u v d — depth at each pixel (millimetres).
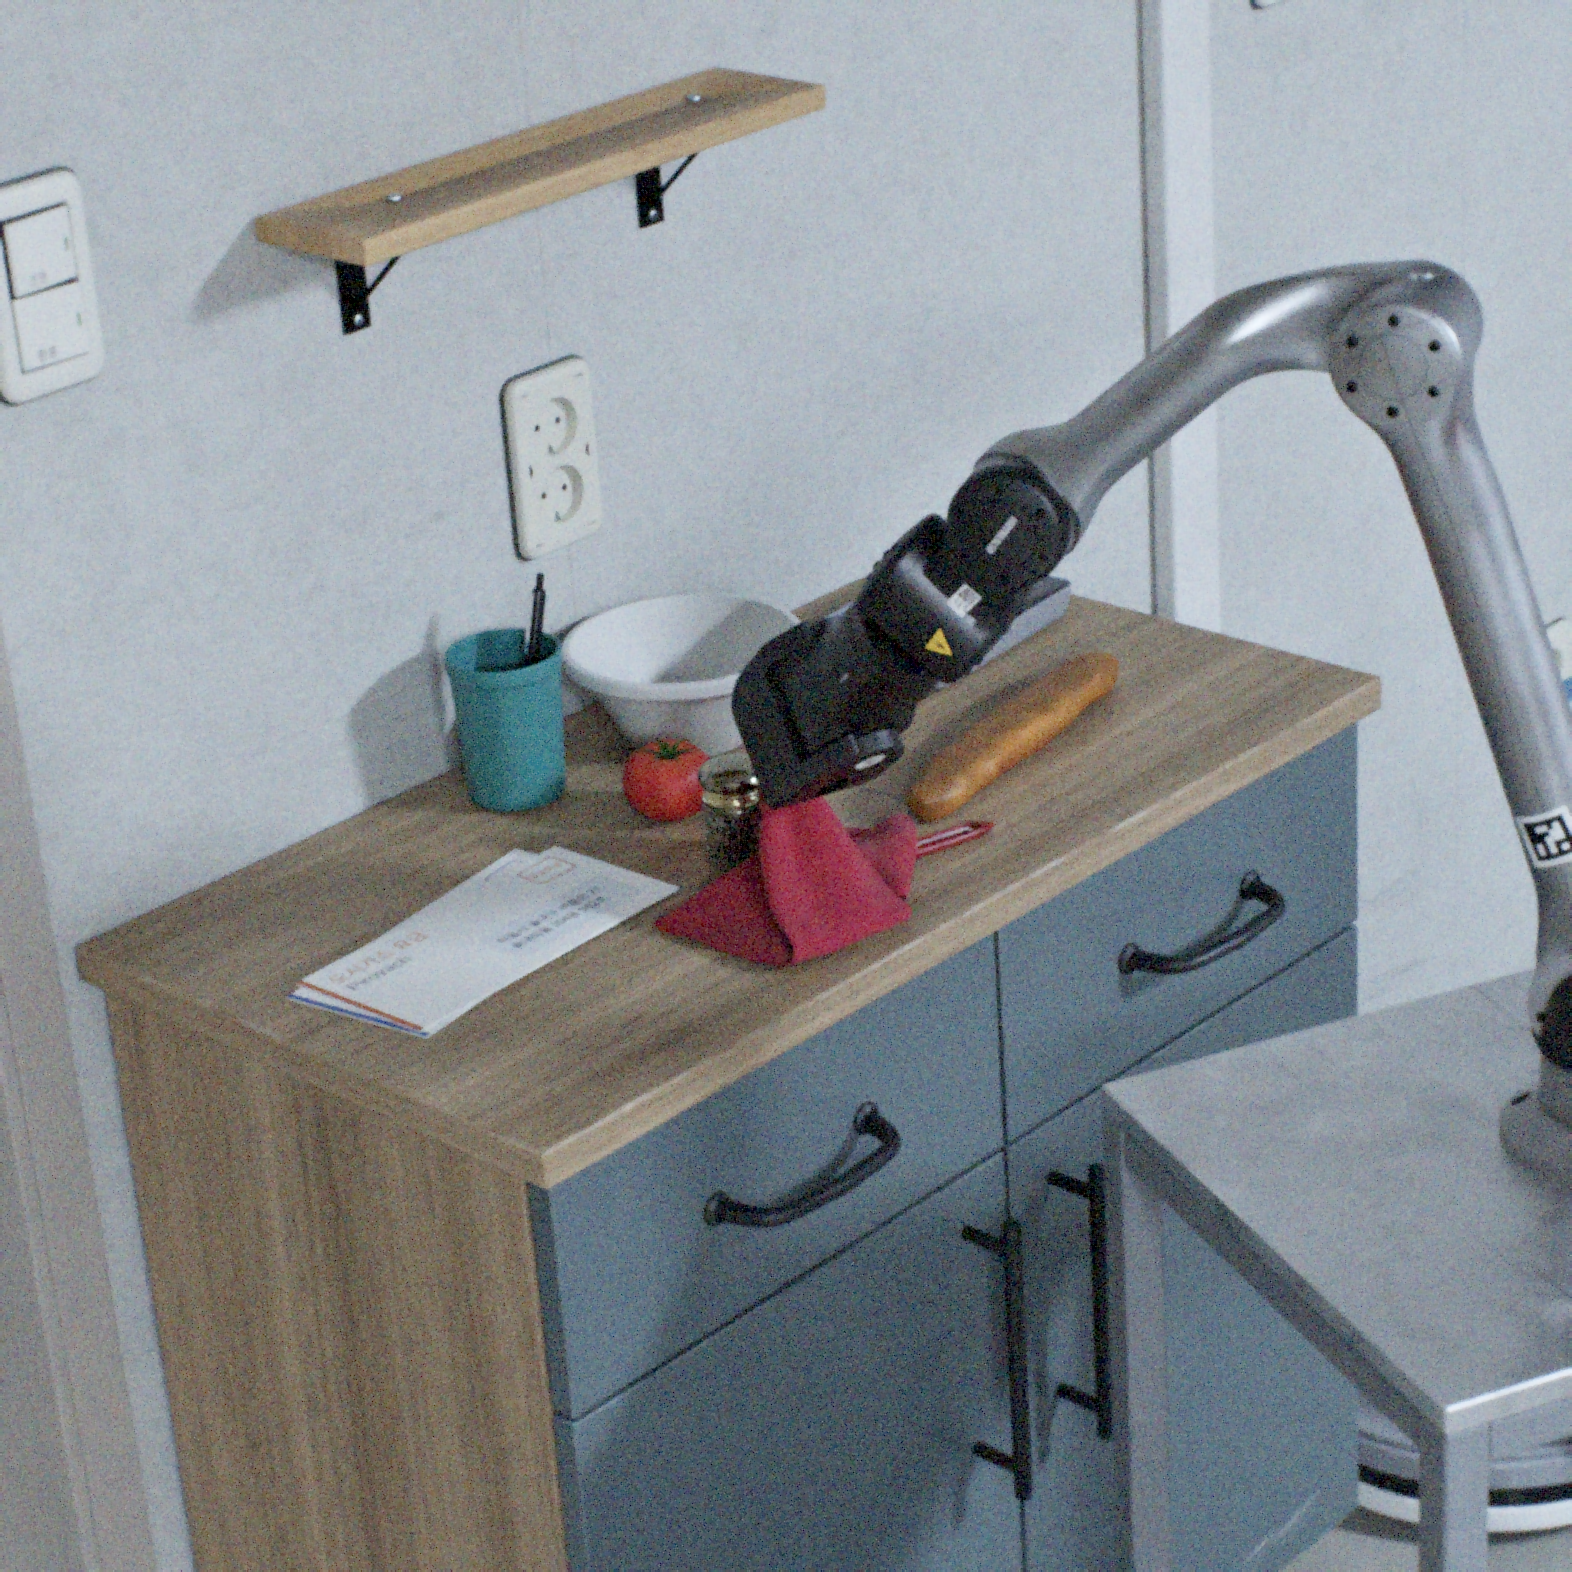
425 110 2339
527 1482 2167
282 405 2313
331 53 2273
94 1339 2382
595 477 2514
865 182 2654
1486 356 3306
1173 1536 2619
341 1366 2265
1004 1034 2328
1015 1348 2347
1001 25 2720
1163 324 2922
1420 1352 1849
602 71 2441
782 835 2231
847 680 2075
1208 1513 2646
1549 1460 2924
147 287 2215
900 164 2677
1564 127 3308
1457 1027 2141
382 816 2430
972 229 2752
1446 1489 1824
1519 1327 1863
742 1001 2166
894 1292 2309
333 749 2414
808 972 2193
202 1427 2409
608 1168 2085
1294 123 3012
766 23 2542
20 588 2201
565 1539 2168
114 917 2314
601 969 2215
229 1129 2258
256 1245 2284
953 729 2492
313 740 2399
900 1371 2334
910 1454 2364
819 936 2198
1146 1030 2441
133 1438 2428
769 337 2620
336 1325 2252
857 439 2715
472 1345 2157
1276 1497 2710
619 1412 2144
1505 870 3550
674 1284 2152
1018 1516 2471
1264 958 2524
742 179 2562
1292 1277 1931
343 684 2406
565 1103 2073
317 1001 2199
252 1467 2382
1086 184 2837
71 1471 2396
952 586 1983
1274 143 2999
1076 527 1964
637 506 2565
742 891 2270
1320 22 3004
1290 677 2531
